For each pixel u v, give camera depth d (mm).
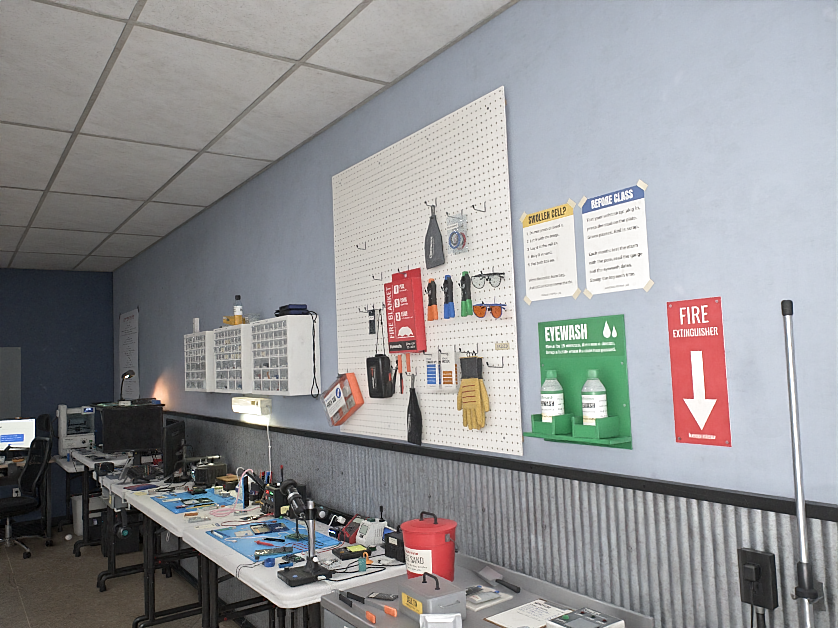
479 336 2313
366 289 2946
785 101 1487
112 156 3610
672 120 1720
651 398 1766
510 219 2194
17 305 7131
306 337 3321
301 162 3552
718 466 1611
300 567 2340
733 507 1562
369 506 2918
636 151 1810
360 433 2980
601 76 1910
